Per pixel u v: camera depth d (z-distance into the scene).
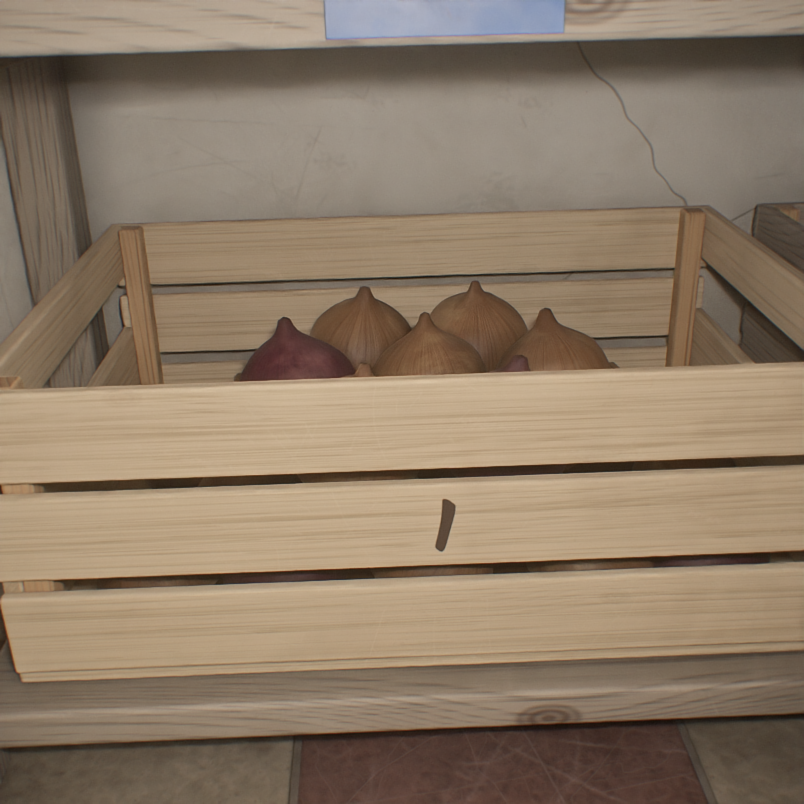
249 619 0.450
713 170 0.684
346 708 0.451
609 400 0.410
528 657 0.468
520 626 0.457
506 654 0.467
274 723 0.453
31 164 0.619
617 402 0.410
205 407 0.405
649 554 0.443
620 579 0.448
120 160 0.667
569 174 0.682
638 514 0.434
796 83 0.661
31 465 0.413
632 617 0.457
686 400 0.411
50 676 0.463
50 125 0.610
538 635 0.459
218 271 0.662
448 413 0.410
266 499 0.424
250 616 0.449
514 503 0.429
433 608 0.451
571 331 0.548
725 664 0.466
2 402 0.401
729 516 0.436
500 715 0.456
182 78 0.647
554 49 0.647
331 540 0.434
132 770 0.494
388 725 0.456
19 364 0.453
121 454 0.412
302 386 0.403
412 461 0.419
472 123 0.665
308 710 0.450
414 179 0.680
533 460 0.420
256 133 0.663
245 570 0.439
